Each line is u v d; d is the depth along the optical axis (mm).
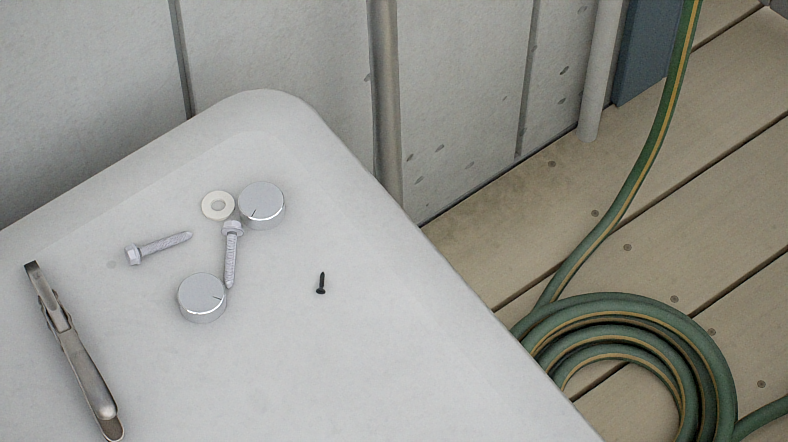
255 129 1449
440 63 1834
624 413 1962
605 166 2122
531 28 1926
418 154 1951
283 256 1390
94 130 1533
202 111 1618
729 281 2046
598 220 2085
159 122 1587
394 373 1340
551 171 2118
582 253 2037
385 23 1533
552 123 2113
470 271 2049
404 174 1965
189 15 1499
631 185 2033
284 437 1313
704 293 2038
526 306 2027
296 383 1335
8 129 1456
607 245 2068
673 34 2107
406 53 1775
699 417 1960
